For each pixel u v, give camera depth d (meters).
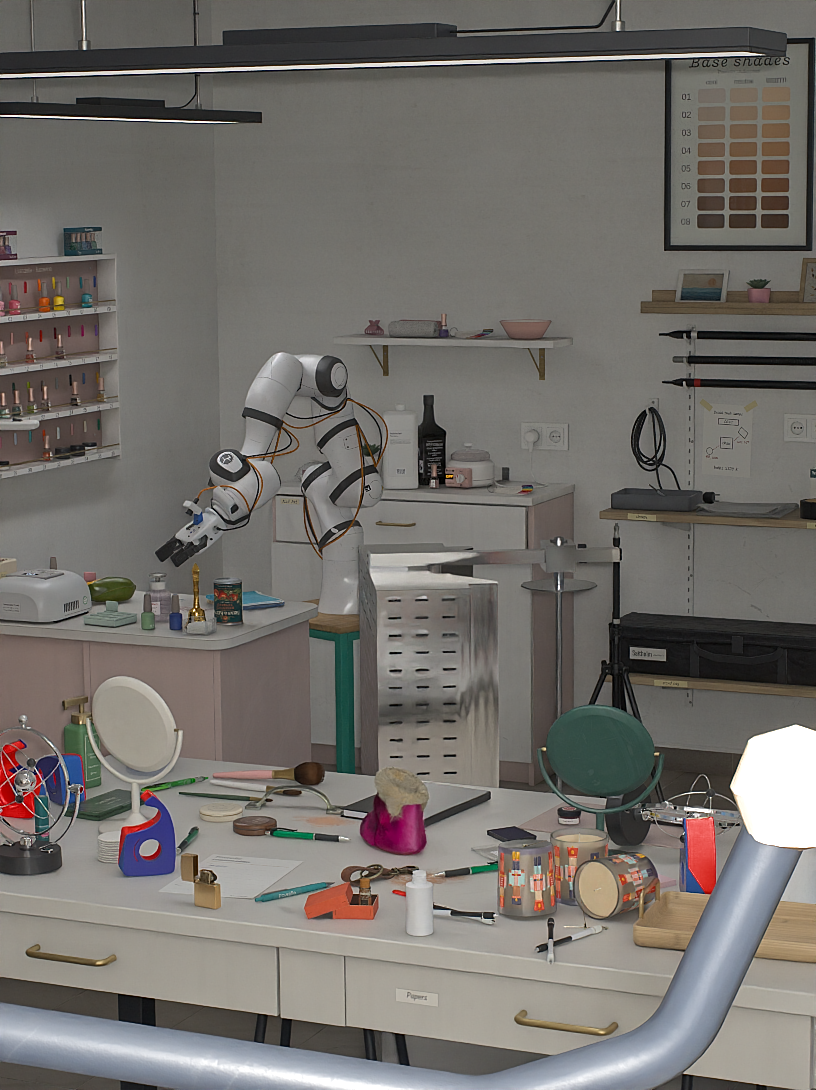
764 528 7.355
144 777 4.326
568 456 7.575
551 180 7.476
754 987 3.181
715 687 7.168
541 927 3.440
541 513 7.329
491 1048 4.716
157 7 7.555
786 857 0.420
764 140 7.186
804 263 7.177
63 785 4.122
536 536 7.301
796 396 7.260
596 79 7.375
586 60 3.329
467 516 7.337
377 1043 4.841
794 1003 3.161
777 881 0.421
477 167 7.566
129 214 7.467
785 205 7.187
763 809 0.414
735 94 7.202
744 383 7.265
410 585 4.623
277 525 7.598
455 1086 0.436
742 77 7.187
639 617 7.438
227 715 5.699
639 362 7.442
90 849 3.864
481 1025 3.365
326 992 3.458
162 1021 5.357
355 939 3.407
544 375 7.566
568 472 7.582
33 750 5.928
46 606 5.822
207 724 5.689
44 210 7.041
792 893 3.483
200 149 7.842
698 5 7.219
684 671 7.253
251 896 3.597
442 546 5.106
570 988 3.303
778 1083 3.202
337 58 3.304
